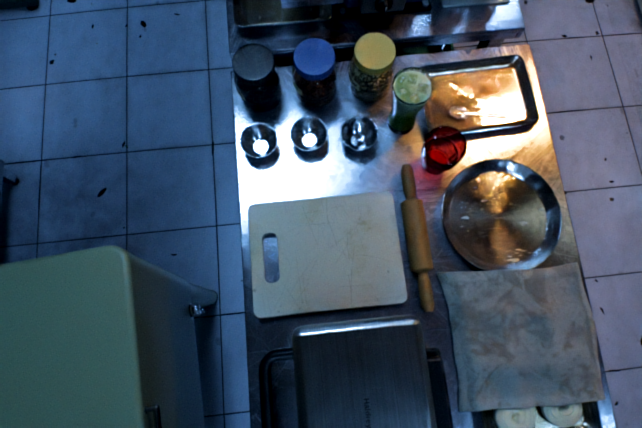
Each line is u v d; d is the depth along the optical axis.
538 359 0.919
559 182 1.055
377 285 0.981
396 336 0.858
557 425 0.911
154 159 1.975
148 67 2.079
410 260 0.982
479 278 0.974
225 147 1.988
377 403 0.830
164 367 1.101
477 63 1.112
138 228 1.903
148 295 1.078
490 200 1.042
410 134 1.084
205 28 2.127
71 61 2.088
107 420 0.916
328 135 1.084
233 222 1.908
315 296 0.976
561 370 0.918
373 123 1.049
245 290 0.997
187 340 1.322
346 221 1.015
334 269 0.990
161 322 1.134
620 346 1.787
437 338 0.973
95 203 1.928
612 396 1.743
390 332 0.859
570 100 2.038
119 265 0.990
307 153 1.073
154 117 2.021
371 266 0.991
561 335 0.939
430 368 0.868
